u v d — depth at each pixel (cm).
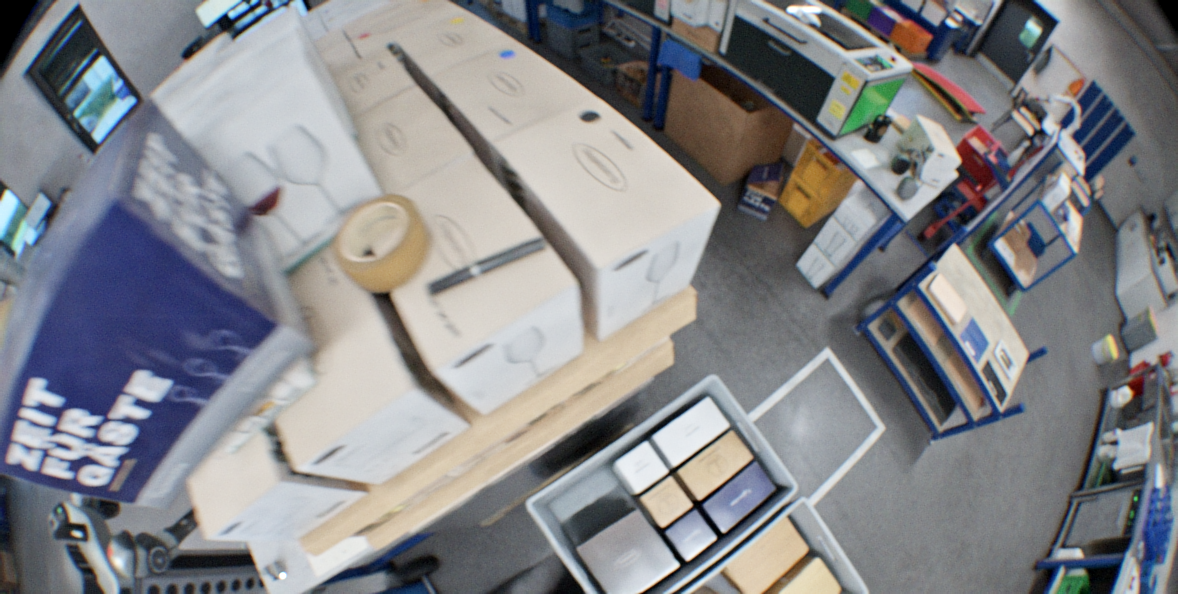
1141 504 82.5
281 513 42.8
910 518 177.3
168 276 16.0
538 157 50.5
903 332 202.5
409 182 49.7
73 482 13.3
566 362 63.8
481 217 47.2
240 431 35.7
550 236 54.4
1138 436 110.7
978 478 181.8
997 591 155.0
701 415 113.7
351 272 39.4
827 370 205.5
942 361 164.9
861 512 180.2
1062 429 188.1
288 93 26.7
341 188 41.0
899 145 153.9
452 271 44.8
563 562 175.9
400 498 59.7
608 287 50.1
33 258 9.7
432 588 161.2
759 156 234.5
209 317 20.9
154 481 23.0
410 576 154.0
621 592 98.3
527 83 56.7
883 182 145.2
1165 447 93.2
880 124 141.6
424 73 60.8
